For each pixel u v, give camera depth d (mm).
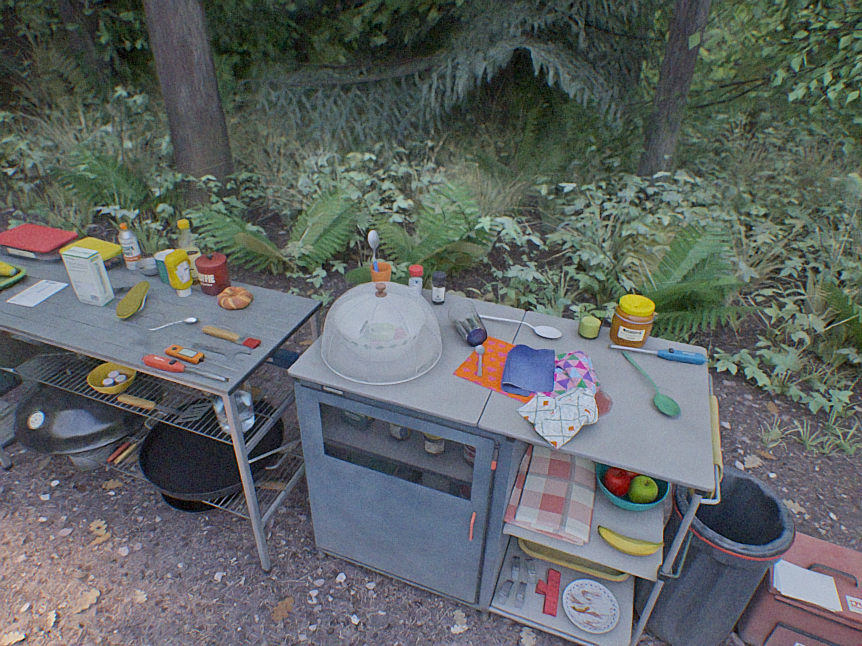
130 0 6675
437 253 3129
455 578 1698
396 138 4699
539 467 1694
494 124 5260
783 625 1605
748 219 3520
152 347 1583
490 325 1679
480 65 3493
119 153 4798
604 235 3683
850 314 2803
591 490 1638
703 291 2758
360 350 1463
